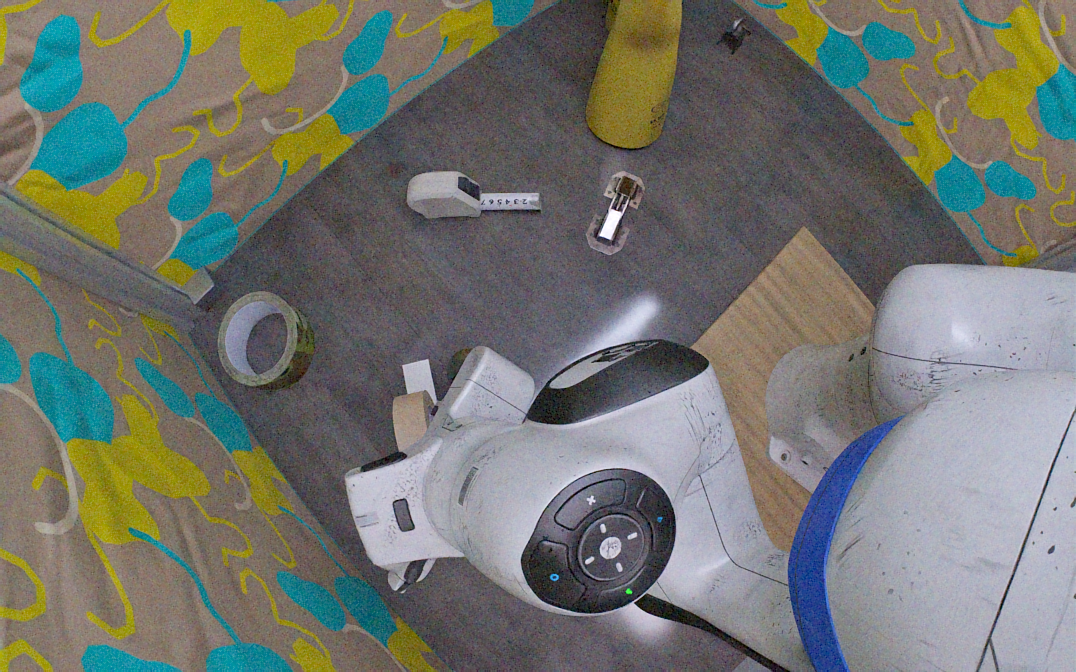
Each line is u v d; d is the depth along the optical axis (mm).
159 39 349
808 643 139
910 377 280
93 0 266
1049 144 441
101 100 344
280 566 448
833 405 492
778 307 648
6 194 303
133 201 463
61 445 275
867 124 716
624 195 662
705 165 695
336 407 636
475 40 700
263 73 481
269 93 511
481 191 687
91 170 388
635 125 644
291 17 448
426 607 593
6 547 174
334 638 427
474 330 653
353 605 512
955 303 257
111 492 299
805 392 549
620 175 690
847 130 712
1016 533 75
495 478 259
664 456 258
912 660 90
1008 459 86
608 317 656
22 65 250
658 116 639
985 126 523
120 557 262
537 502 229
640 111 619
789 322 645
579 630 588
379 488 334
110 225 456
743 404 626
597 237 669
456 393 460
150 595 264
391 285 664
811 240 665
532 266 668
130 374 435
